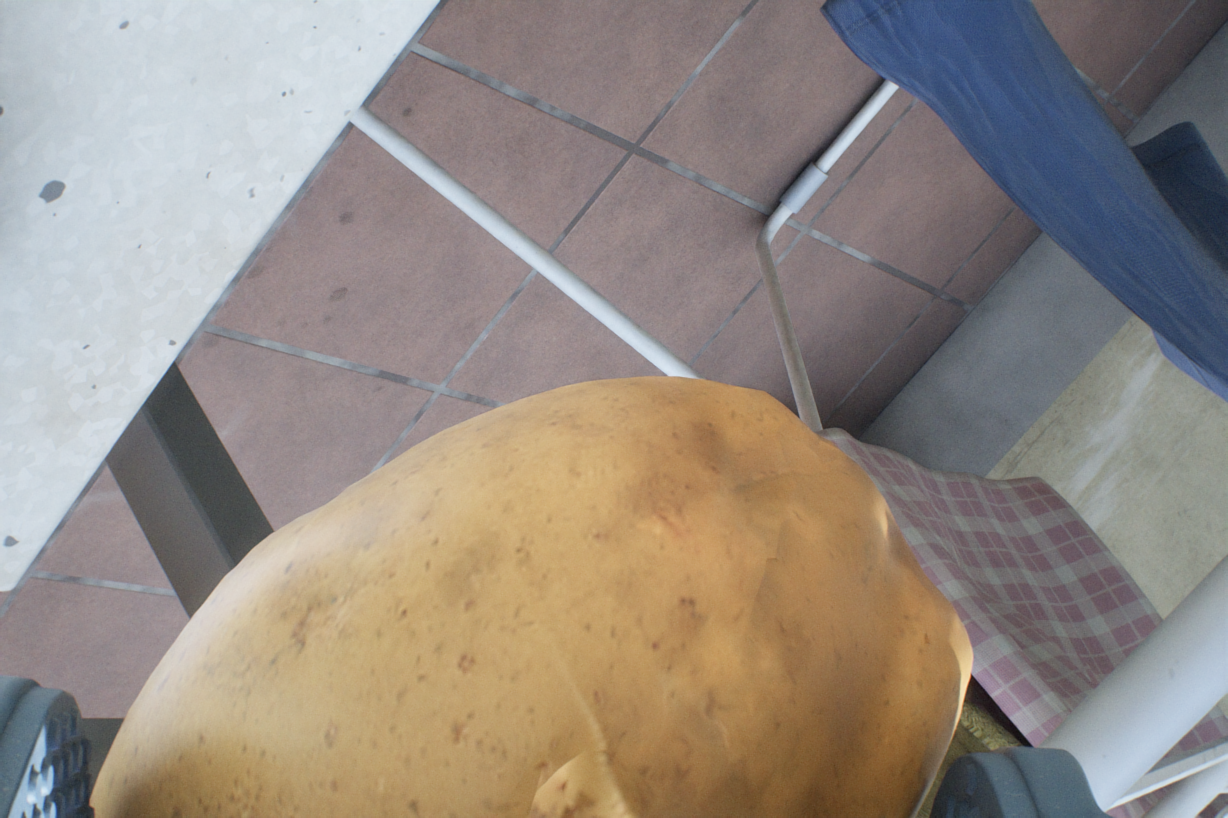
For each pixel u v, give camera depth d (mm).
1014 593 1024
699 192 1809
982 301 2249
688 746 161
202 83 346
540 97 1598
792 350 1609
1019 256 2229
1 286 353
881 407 2299
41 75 324
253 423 1690
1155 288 402
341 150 1515
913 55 433
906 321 2188
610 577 164
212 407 1645
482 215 1279
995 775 172
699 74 1689
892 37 435
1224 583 322
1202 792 710
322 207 1549
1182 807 713
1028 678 854
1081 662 1018
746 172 1826
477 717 161
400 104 1515
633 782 160
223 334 1590
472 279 1717
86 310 370
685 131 1734
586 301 1287
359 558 175
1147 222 406
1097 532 2110
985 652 858
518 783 159
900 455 1014
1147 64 2086
